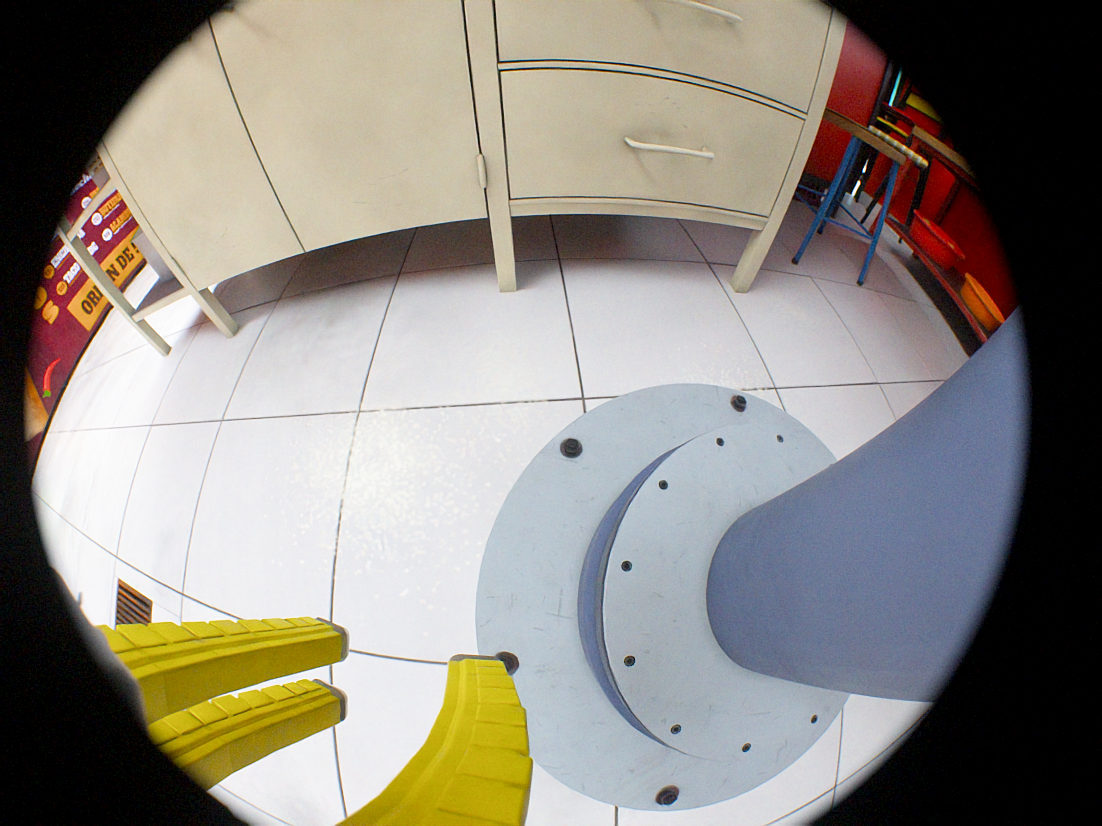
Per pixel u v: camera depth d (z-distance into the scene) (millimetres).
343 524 388
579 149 367
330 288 651
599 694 243
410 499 406
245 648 57
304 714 67
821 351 508
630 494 297
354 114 288
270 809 138
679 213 452
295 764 200
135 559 321
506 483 414
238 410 492
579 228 712
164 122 172
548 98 304
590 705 237
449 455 436
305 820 144
